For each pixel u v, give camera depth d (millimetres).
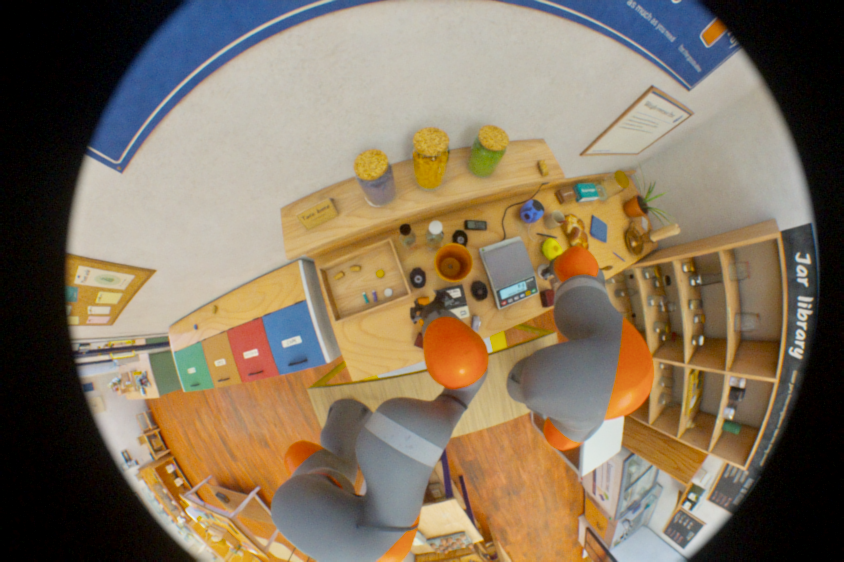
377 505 175
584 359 232
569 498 1559
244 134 200
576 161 740
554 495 1562
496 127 372
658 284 969
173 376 1089
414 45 188
